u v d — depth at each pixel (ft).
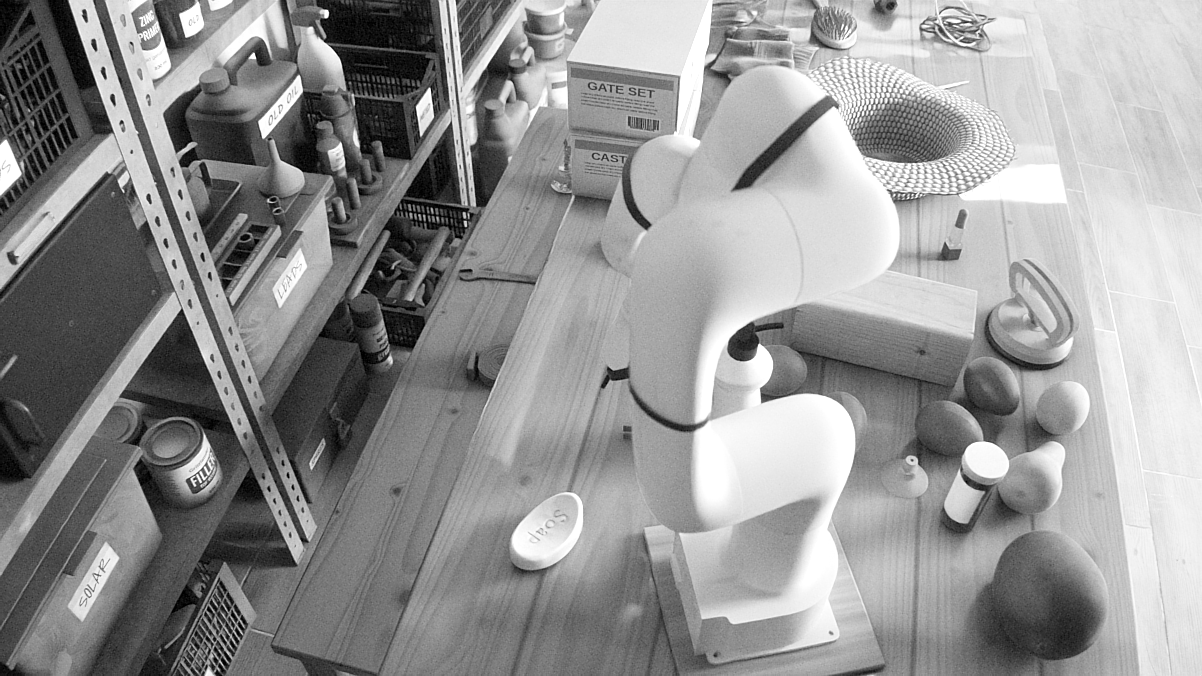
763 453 2.270
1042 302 3.920
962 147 4.357
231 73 5.726
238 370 4.787
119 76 3.515
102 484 4.024
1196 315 7.666
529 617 2.974
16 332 3.176
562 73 9.101
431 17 7.227
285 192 5.365
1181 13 11.955
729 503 2.243
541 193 6.317
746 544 2.643
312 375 6.325
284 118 6.077
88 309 3.576
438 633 2.923
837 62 4.764
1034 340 3.760
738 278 1.818
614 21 4.249
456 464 4.767
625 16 4.286
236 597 5.308
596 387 3.653
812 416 2.335
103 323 3.687
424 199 8.392
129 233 3.763
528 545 3.052
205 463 4.668
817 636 2.893
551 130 6.839
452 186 7.946
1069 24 11.394
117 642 4.190
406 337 7.243
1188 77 10.646
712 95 5.128
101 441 4.192
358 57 7.477
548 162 6.563
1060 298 3.625
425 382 5.141
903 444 3.489
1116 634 2.933
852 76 4.712
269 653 5.423
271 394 5.206
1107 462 3.437
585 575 3.086
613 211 2.531
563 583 3.063
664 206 2.376
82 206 3.451
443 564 3.098
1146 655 5.481
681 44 4.112
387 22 7.308
